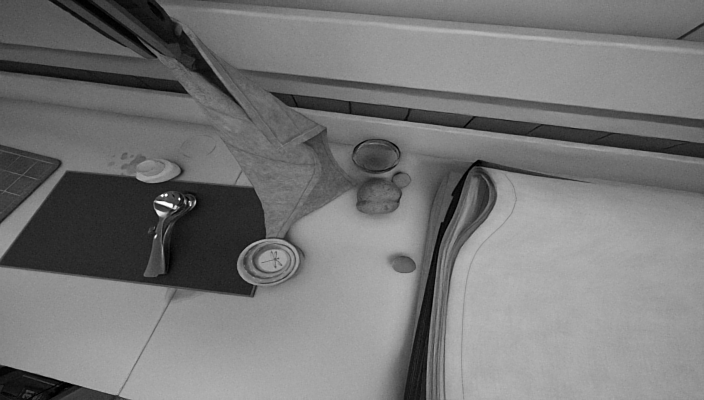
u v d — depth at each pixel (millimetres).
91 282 268
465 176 246
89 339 245
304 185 228
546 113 214
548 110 209
